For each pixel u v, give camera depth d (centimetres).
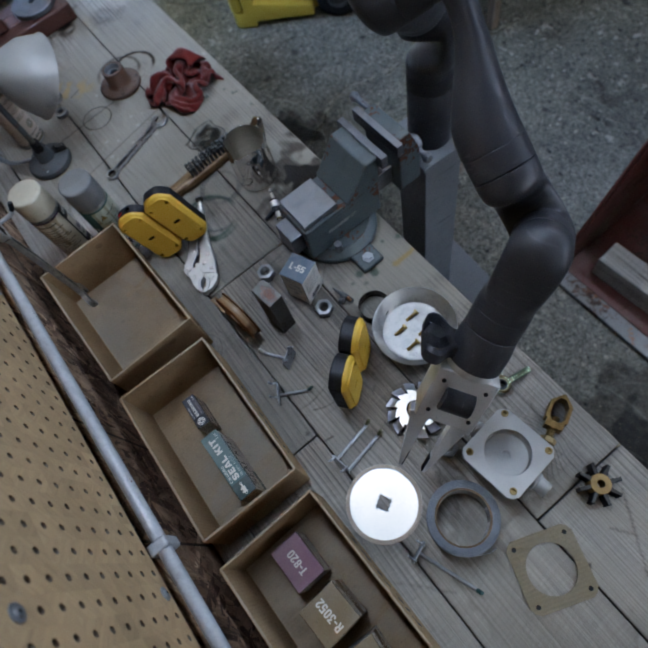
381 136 94.8
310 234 97.7
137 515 68.3
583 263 181.6
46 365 80.8
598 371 168.8
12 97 109.9
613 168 196.2
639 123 202.1
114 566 51.8
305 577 78.8
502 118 53.3
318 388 97.5
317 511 88.9
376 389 95.9
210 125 126.4
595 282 178.4
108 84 133.6
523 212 60.8
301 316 103.6
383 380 96.4
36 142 122.8
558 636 77.8
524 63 221.3
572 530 82.8
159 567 67.0
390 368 97.1
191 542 82.8
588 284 178.5
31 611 37.6
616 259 171.1
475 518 85.4
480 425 85.6
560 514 83.9
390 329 98.6
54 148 126.9
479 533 84.5
